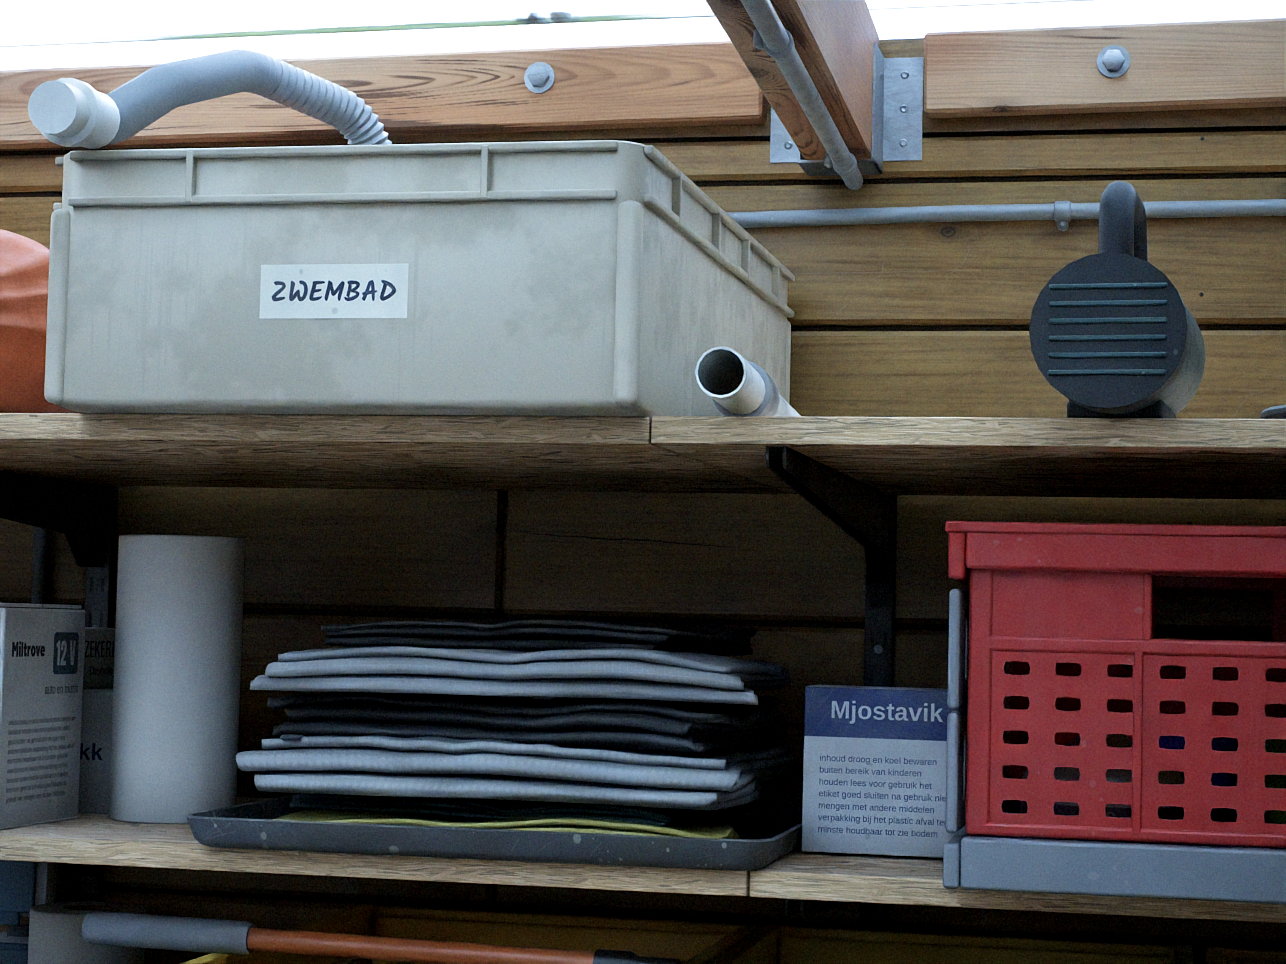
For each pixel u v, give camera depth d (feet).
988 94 6.861
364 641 5.944
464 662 5.675
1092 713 5.149
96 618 7.412
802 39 5.453
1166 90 6.754
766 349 6.577
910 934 6.705
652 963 5.662
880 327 7.014
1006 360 6.900
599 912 7.087
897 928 6.898
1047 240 6.895
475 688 5.659
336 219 5.195
